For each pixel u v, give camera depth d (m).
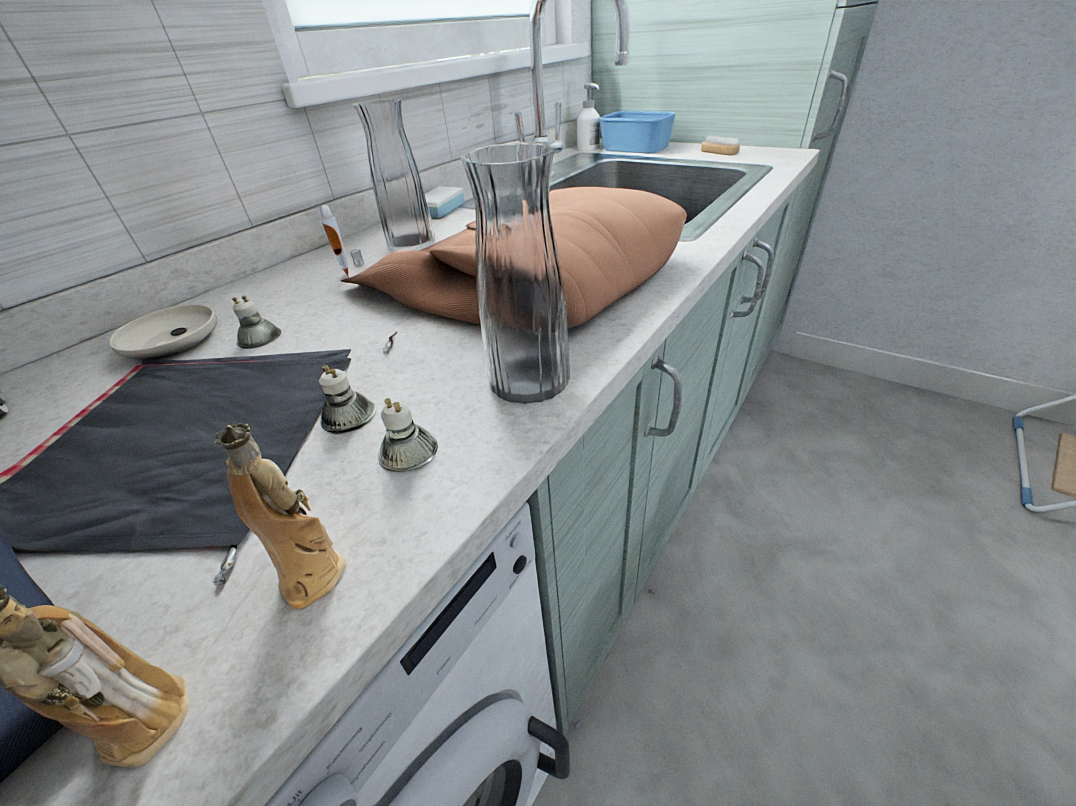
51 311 0.558
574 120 1.305
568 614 0.685
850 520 1.381
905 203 1.550
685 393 0.899
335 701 0.262
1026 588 1.192
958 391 1.754
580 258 0.497
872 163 1.541
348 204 0.825
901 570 1.251
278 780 0.244
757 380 1.927
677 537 1.375
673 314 0.558
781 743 0.975
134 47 0.552
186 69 0.596
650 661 1.115
